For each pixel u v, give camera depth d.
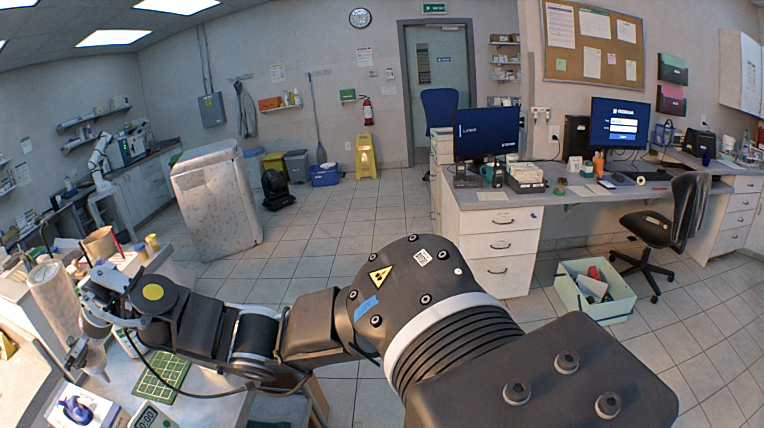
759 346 0.774
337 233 2.865
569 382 0.105
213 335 0.295
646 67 1.519
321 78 3.946
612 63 1.543
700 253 1.658
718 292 1.336
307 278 2.262
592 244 2.200
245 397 0.468
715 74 1.388
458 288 0.204
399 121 4.202
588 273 1.779
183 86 3.945
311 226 3.048
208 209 2.396
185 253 2.761
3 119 1.374
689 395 0.844
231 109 4.142
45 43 1.443
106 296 0.256
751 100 1.161
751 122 1.476
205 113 4.056
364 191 3.775
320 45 3.731
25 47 1.188
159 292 0.286
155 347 0.290
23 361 0.390
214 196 2.386
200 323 0.296
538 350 0.125
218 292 2.158
